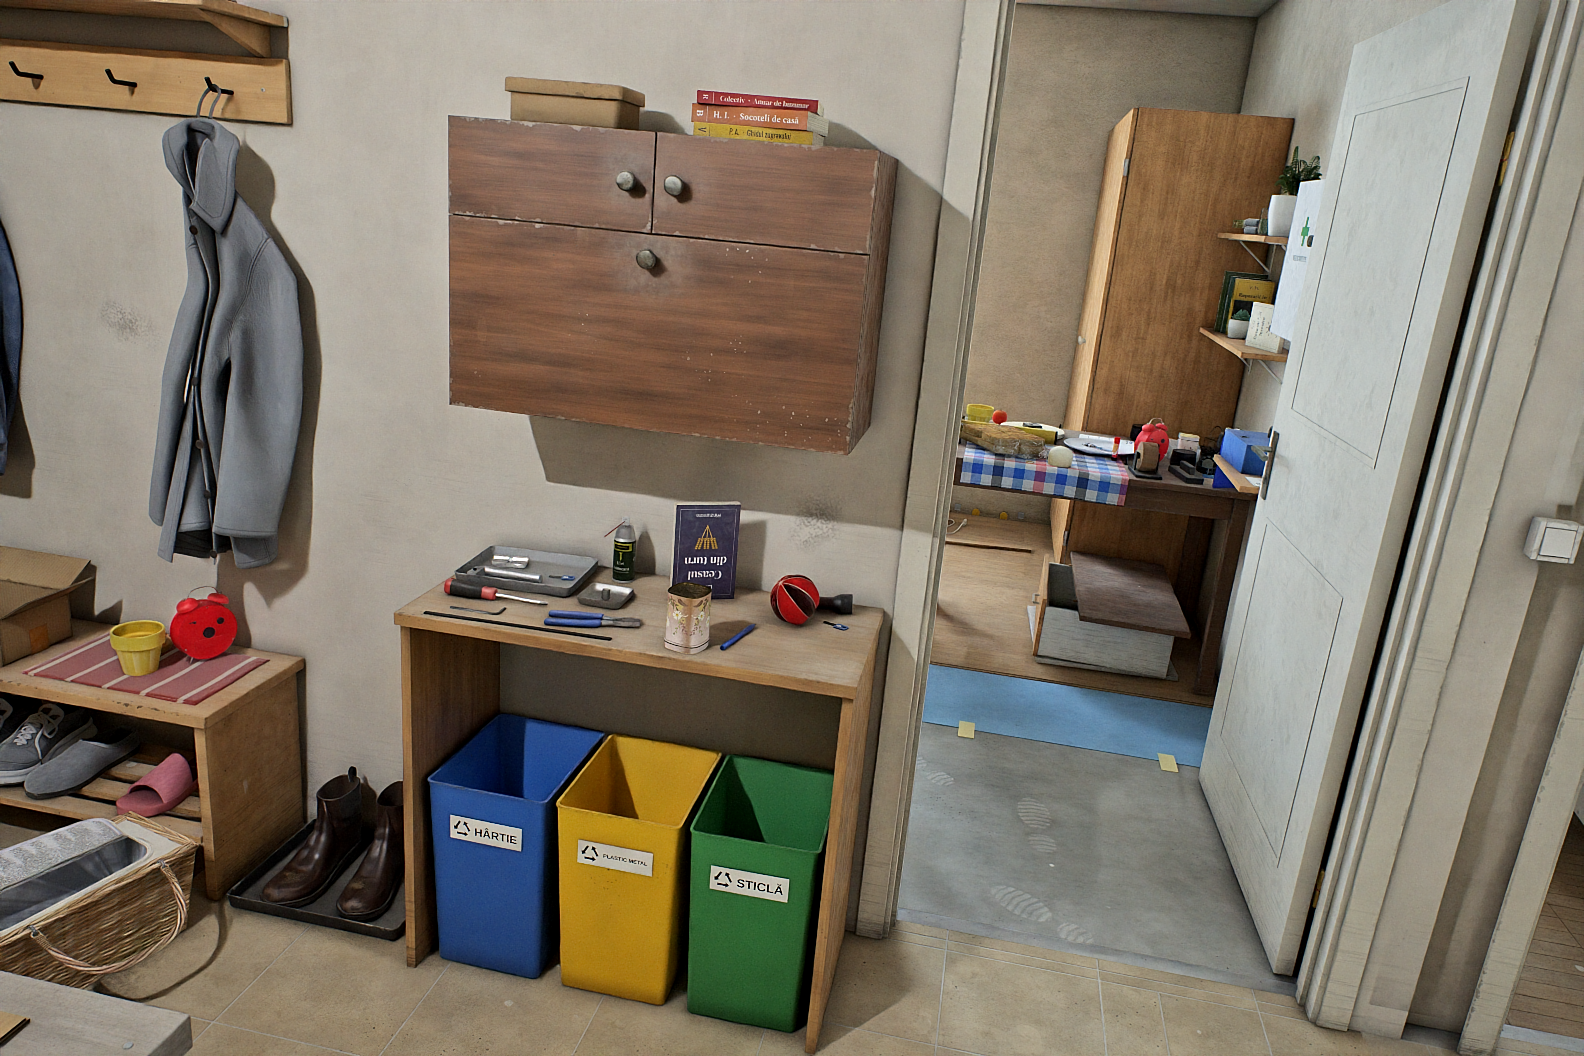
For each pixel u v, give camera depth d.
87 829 2.232
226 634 2.496
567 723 2.472
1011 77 5.356
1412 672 2.076
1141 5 5.056
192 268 2.187
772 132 1.842
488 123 1.851
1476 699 2.077
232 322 2.236
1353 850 2.207
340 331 2.322
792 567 2.269
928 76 1.970
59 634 2.506
